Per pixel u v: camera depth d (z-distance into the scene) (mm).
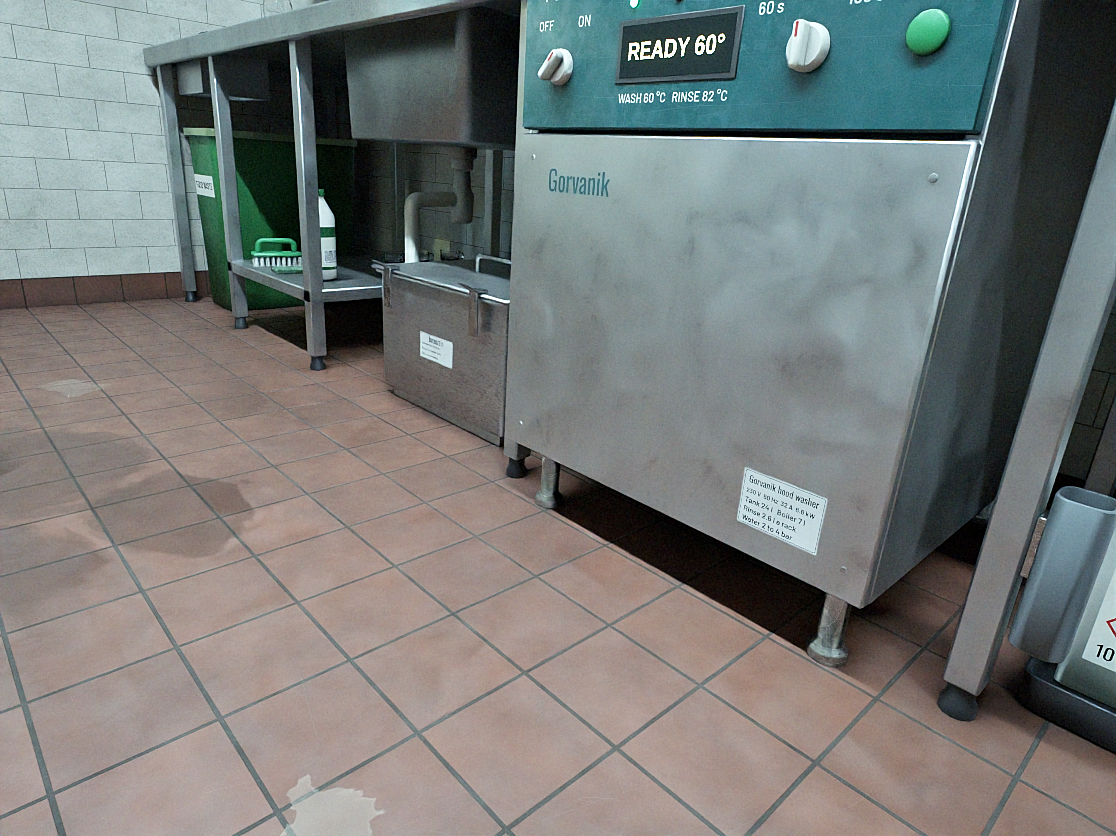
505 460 1442
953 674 804
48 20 2269
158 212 2636
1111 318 1198
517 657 866
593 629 929
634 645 902
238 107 2721
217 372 1882
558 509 1250
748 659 890
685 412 930
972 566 1150
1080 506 678
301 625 898
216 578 984
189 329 2300
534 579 1032
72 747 696
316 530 1127
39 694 760
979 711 827
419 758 711
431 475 1351
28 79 2276
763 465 856
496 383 1446
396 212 2615
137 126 2515
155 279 2692
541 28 987
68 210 2447
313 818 639
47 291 2470
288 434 1501
